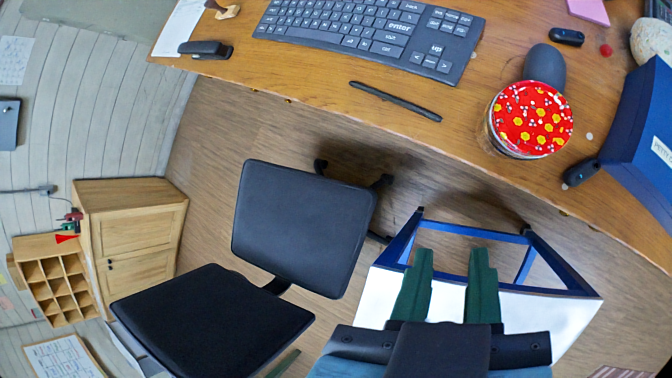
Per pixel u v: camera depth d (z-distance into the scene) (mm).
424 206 1032
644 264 495
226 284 692
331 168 1210
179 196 1672
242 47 442
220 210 1557
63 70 800
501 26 250
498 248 892
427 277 130
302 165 1276
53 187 1029
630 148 138
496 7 246
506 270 871
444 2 279
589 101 206
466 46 264
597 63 189
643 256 156
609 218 198
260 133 1385
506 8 240
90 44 854
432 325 69
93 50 895
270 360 438
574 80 213
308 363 1344
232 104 1479
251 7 435
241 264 1509
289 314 612
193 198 1683
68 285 1050
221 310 569
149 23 684
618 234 187
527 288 337
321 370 74
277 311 616
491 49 262
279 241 782
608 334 520
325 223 713
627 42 147
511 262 863
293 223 758
